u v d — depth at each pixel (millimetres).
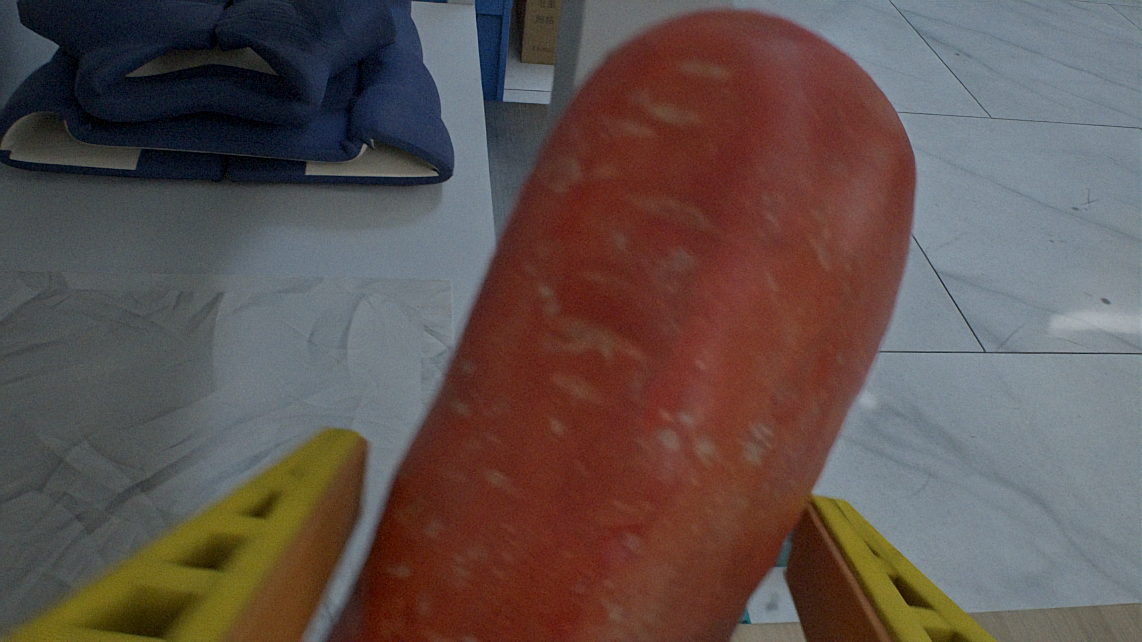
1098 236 1885
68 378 582
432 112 780
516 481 77
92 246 685
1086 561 1254
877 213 83
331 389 603
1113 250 1852
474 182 809
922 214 1859
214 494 532
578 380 78
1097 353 1600
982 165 2043
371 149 784
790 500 83
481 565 77
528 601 75
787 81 82
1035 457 1390
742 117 80
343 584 500
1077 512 1318
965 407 1453
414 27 886
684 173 79
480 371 84
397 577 82
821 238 80
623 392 76
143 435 557
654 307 77
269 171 751
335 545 89
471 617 76
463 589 77
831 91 82
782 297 79
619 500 76
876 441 1374
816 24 2511
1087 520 1309
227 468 547
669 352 76
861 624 78
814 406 82
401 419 592
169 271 675
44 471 529
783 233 78
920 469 1343
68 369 587
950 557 1231
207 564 74
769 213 78
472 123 882
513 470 78
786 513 84
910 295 1653
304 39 746
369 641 81
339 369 617
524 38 2086
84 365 592
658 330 77
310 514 80
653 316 77
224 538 74
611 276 78
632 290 78
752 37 85
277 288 669
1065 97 2372
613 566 75
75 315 623
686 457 76
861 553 88
